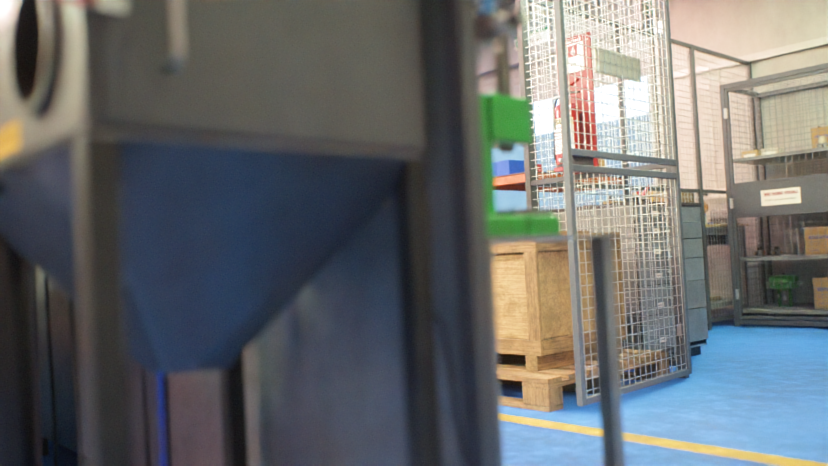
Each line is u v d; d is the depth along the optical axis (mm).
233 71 1017
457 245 1262
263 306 1252
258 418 1752
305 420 1611
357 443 1481
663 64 4044
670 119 3969
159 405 1613
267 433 1724
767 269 6131
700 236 4819
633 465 2438
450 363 1273
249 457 1785
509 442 2817
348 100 1143
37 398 2093
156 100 943
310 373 1595
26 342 1722
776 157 6164
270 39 1058
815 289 6029
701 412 3157
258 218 1124
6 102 1125
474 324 1236
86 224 887
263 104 1045
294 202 1145
